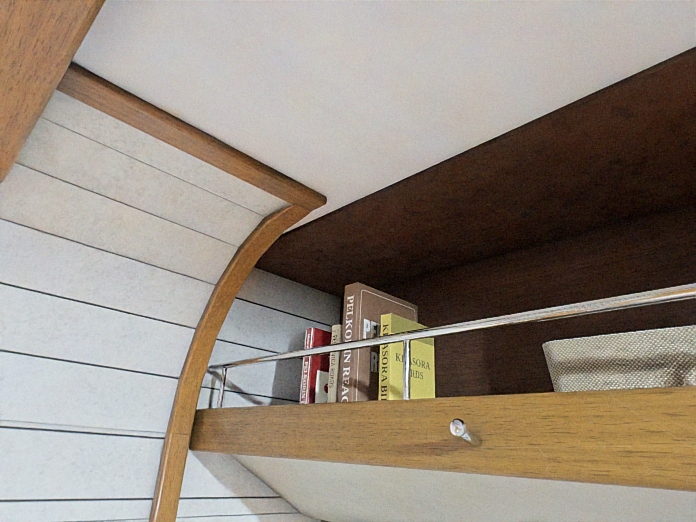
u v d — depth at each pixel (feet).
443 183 2.198
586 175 2.070
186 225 2.484
